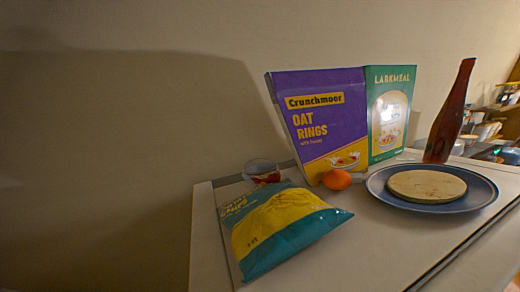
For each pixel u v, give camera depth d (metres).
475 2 0.735
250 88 0.497
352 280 0.213
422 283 0.212
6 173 0.361
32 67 0.310
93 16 0.313
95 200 0.460
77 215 0.459
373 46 0.614
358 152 0.432
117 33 0.335
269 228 0.233
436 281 0.204
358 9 0.524
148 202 0.527
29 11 0.282
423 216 0.305
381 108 0.427
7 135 0.336
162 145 0.467
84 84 0.349
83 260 0.526
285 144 0.654
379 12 0.560
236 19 0.406
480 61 0.991
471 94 1.147
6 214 0.393
